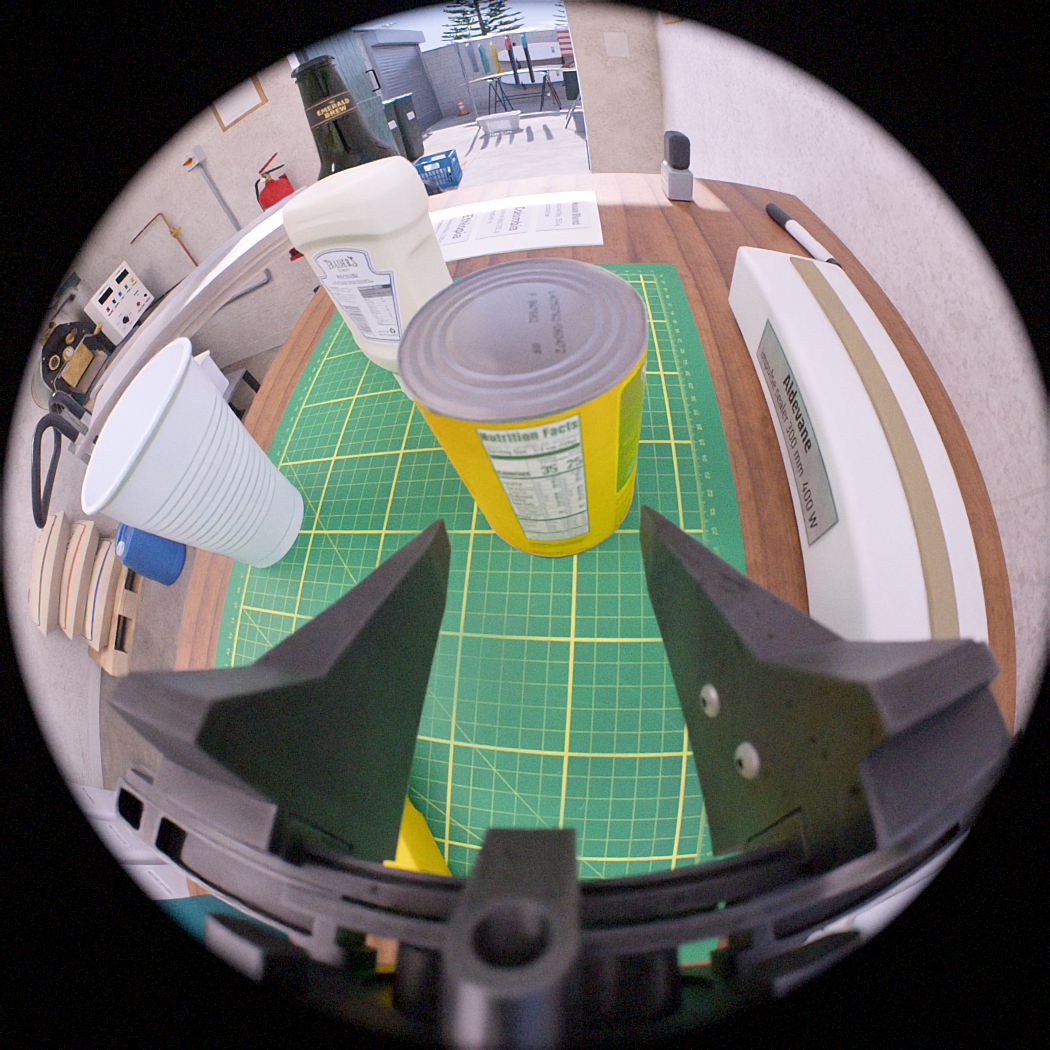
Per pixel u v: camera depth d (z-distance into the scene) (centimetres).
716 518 18.2
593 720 15.6
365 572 20.0
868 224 21.9
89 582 109.3
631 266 26.9
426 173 239.5
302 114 69.6
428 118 474.5
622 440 12.3
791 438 16.7
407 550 8.7
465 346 10.9
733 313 23.9
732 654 5.5
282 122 69.8
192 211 92.8
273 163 87.3
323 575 20.3
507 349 10.5
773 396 18.3
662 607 8.6
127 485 10.0
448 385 10.3
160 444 10.8
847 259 26.2
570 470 12.0
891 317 22.4
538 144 290.2
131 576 145.7
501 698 16.6
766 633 5.2
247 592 20.8
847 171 20.3
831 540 13.3
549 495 13.2
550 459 11.3
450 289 12.4
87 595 108.2
